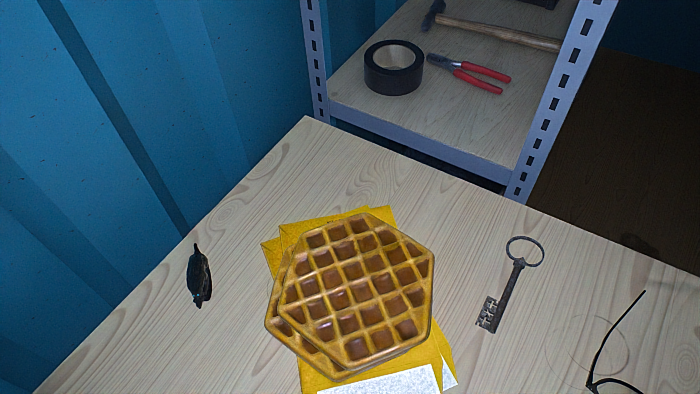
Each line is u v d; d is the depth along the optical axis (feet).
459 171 4.474
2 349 1.809
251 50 2.259
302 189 2.183
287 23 2.613
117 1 1.679
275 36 2.566
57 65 1.469
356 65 2.998
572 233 1.977
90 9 1.605
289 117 3.044
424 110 2.699
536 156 2.226
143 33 1.827
